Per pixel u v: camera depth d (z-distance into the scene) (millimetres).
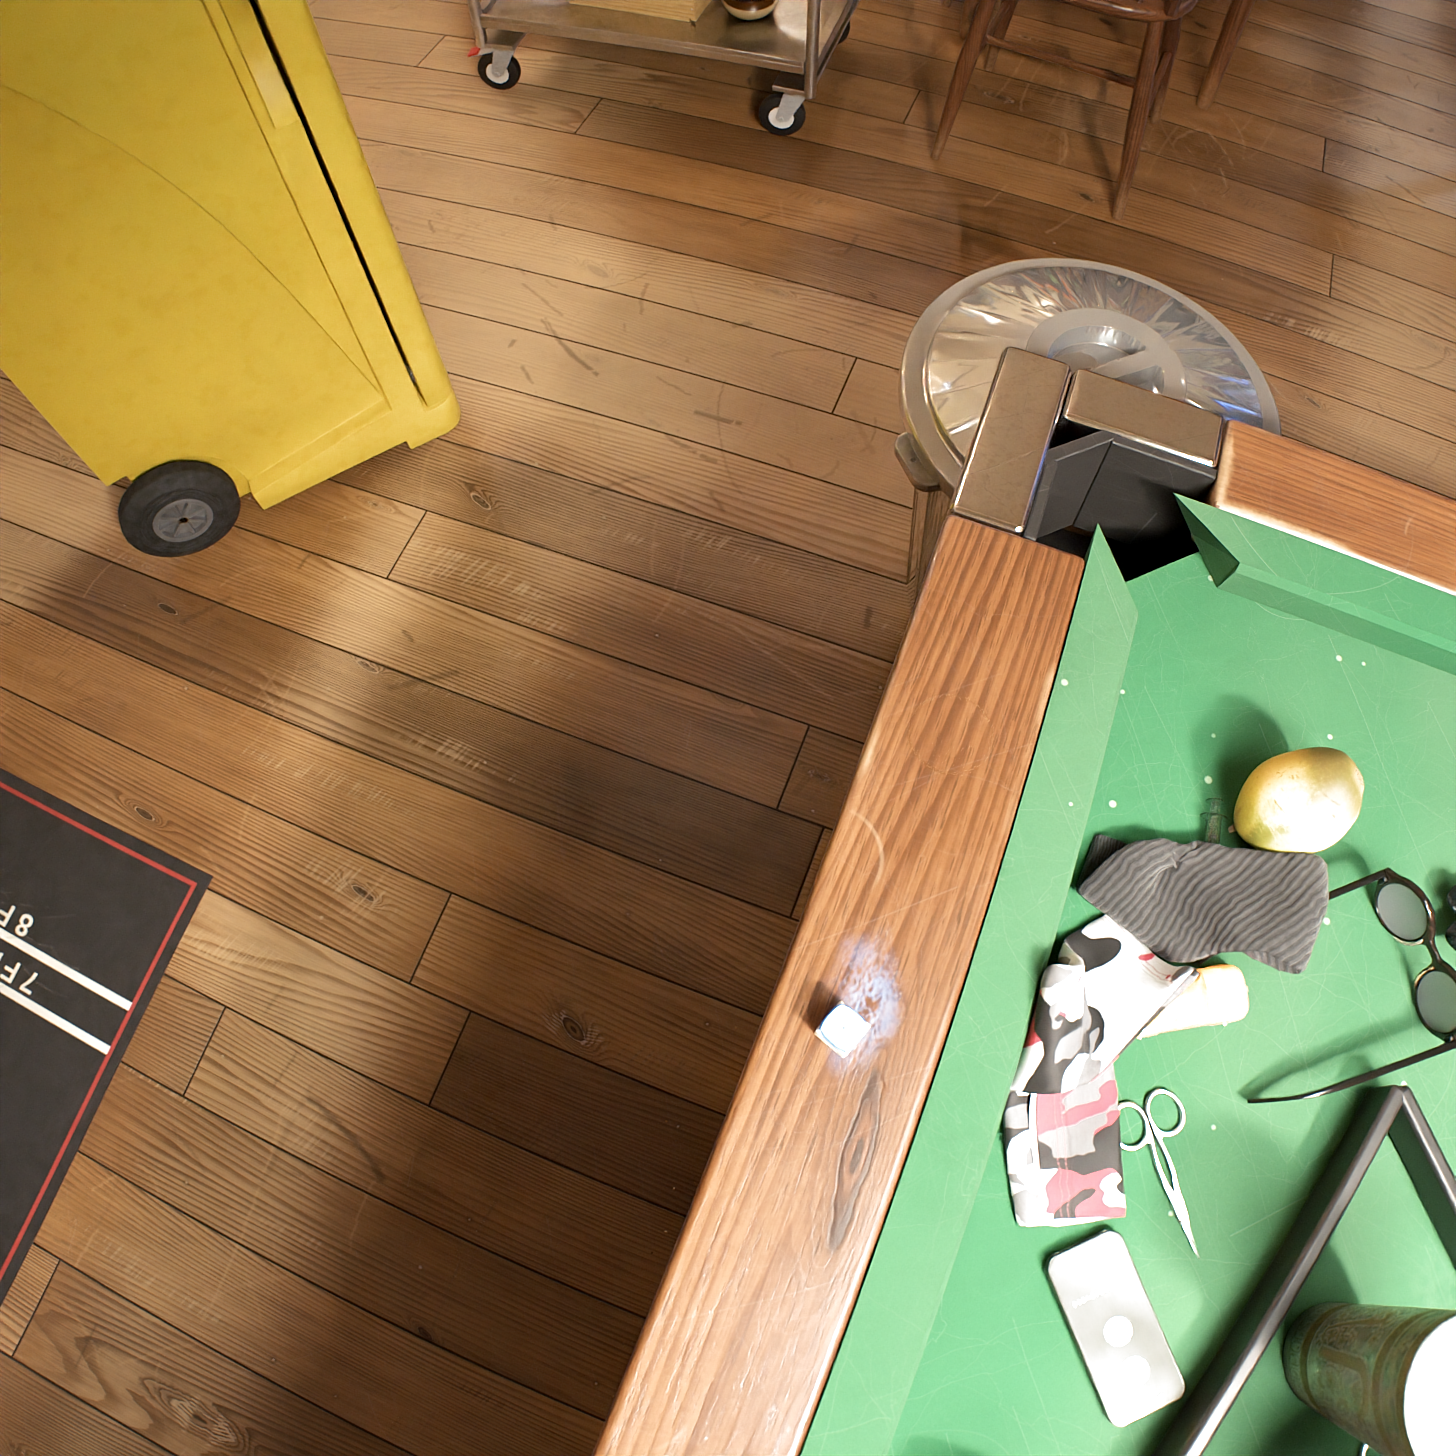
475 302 1917
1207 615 755
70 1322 1211
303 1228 1274
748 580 1665
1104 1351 551
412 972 1417
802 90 1967
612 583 1664
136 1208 1275
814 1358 526
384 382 1605
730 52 1926
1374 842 683
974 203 2026
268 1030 1380
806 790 1525
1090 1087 615
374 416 1668
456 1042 1379
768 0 1934
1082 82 2212
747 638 1624
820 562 1678
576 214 2014
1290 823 628
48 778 1530
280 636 1630
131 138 1082
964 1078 589
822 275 1937
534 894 1463
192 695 1588
